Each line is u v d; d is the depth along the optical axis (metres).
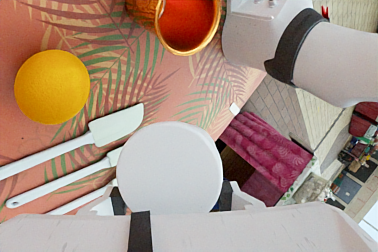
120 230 0.110
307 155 1.719
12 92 0.237
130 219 0.119
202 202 0.146
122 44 0.293
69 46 0.253
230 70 0.457
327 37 0.279
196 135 0.146
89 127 0.320
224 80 0.462
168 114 0.415
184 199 0.147
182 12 0.276
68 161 0.333
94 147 0.351
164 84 0.374
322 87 0.295
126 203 0.152
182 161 0.147
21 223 0.112
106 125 0.335
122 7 0.267
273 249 0.095
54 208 0.360
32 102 0.197
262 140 1.973
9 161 0.273
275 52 0.330
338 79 0.269
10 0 0.196
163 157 0.149
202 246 0.100
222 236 0.106
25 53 0.226
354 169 9.843
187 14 0.270
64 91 0.205
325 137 5.884
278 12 0.322
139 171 0.150
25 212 0.327
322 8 0.323
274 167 1.828
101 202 0.147
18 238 0.102
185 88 0.407
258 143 1.984
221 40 0.399
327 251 0.091
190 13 0.266
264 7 0.341
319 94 0.311
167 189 0.148
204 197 0.146
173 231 0.110
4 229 0.107
